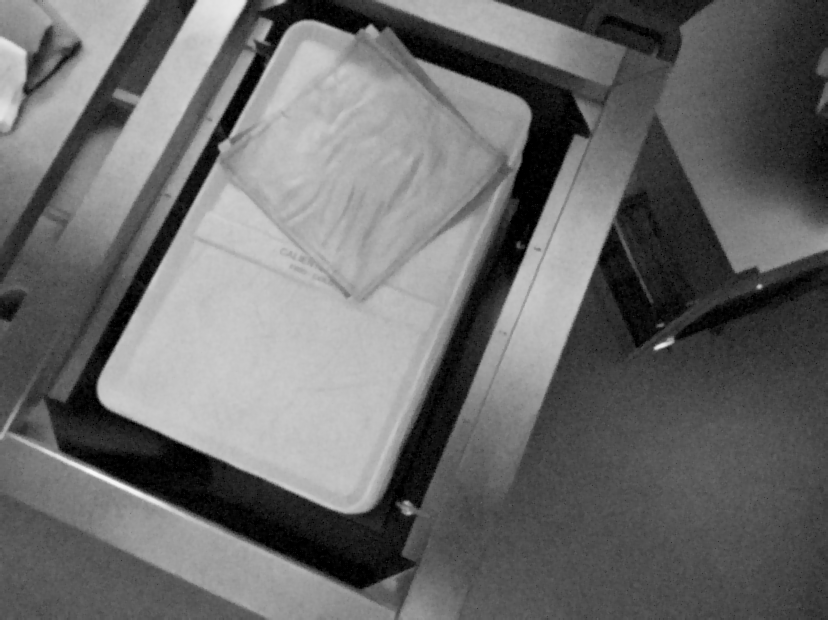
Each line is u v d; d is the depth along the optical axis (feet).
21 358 2.830
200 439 2.711
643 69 3.112
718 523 5.474
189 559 2.637
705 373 5.757
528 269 3.067
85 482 2.710
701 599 5.343
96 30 3.191
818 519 5.472
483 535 2.646
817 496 5.514
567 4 6.612
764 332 5.834
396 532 4.908
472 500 2.677
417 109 3.062
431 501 2.837
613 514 5.499
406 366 2.799
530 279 3.056
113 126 5.052
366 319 2.848
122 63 3.227
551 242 2.923
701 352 5.800
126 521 2.673
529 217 4.565
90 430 3.260
